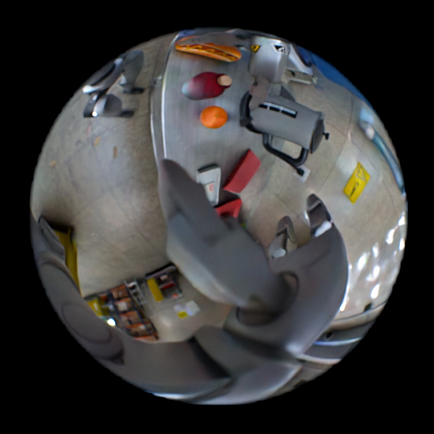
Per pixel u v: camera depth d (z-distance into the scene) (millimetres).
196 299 2673
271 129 209
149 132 653
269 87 57
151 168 947
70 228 381
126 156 663
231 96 162
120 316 1326
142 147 719
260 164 448
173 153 227
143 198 1126
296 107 108
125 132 489
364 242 156
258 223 951
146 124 571
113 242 1137
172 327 1886
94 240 822
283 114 142
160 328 1744
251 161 392
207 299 2715
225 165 362
